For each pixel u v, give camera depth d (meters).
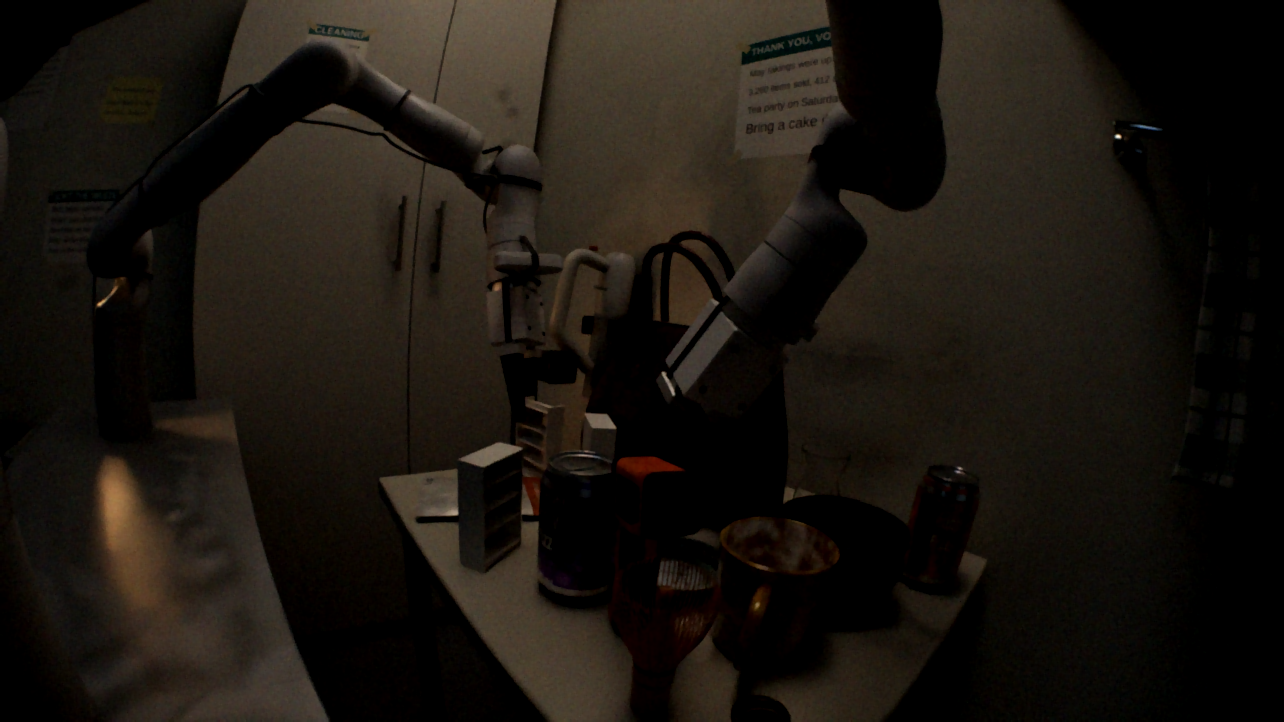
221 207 0.761
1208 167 0.208
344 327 0.992
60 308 0.764
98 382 0.451
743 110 0.729
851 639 0.334
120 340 0.460
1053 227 0.403
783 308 0.363
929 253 0.526
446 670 1.085
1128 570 0.322
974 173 0.470
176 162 0.422
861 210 0.593
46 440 0.372
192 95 0.931
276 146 0.811
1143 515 0.318
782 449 0.534
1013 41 0.396
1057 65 0.361
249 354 0.858
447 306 1.146
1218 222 0.209
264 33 0.715
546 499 0.363
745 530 0.360
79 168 0.726
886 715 0.247
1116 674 0.303
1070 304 0.396
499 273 0.635
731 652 0.312
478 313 1.201
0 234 0.546
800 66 0.640
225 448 0.547
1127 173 0.322
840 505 0.451
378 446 1.085
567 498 0.352
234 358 0.836
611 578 0.380
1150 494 0.314
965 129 0.470
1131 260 0.334
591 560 0.361
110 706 0.126
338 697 0.885
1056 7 0.338
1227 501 0.232
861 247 0.351
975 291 0.484
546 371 0.834
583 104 1.074
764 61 0.688
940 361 0.522
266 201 0.825
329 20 0.801
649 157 0.905
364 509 1.078
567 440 1.139
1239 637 0.175
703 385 0.395
